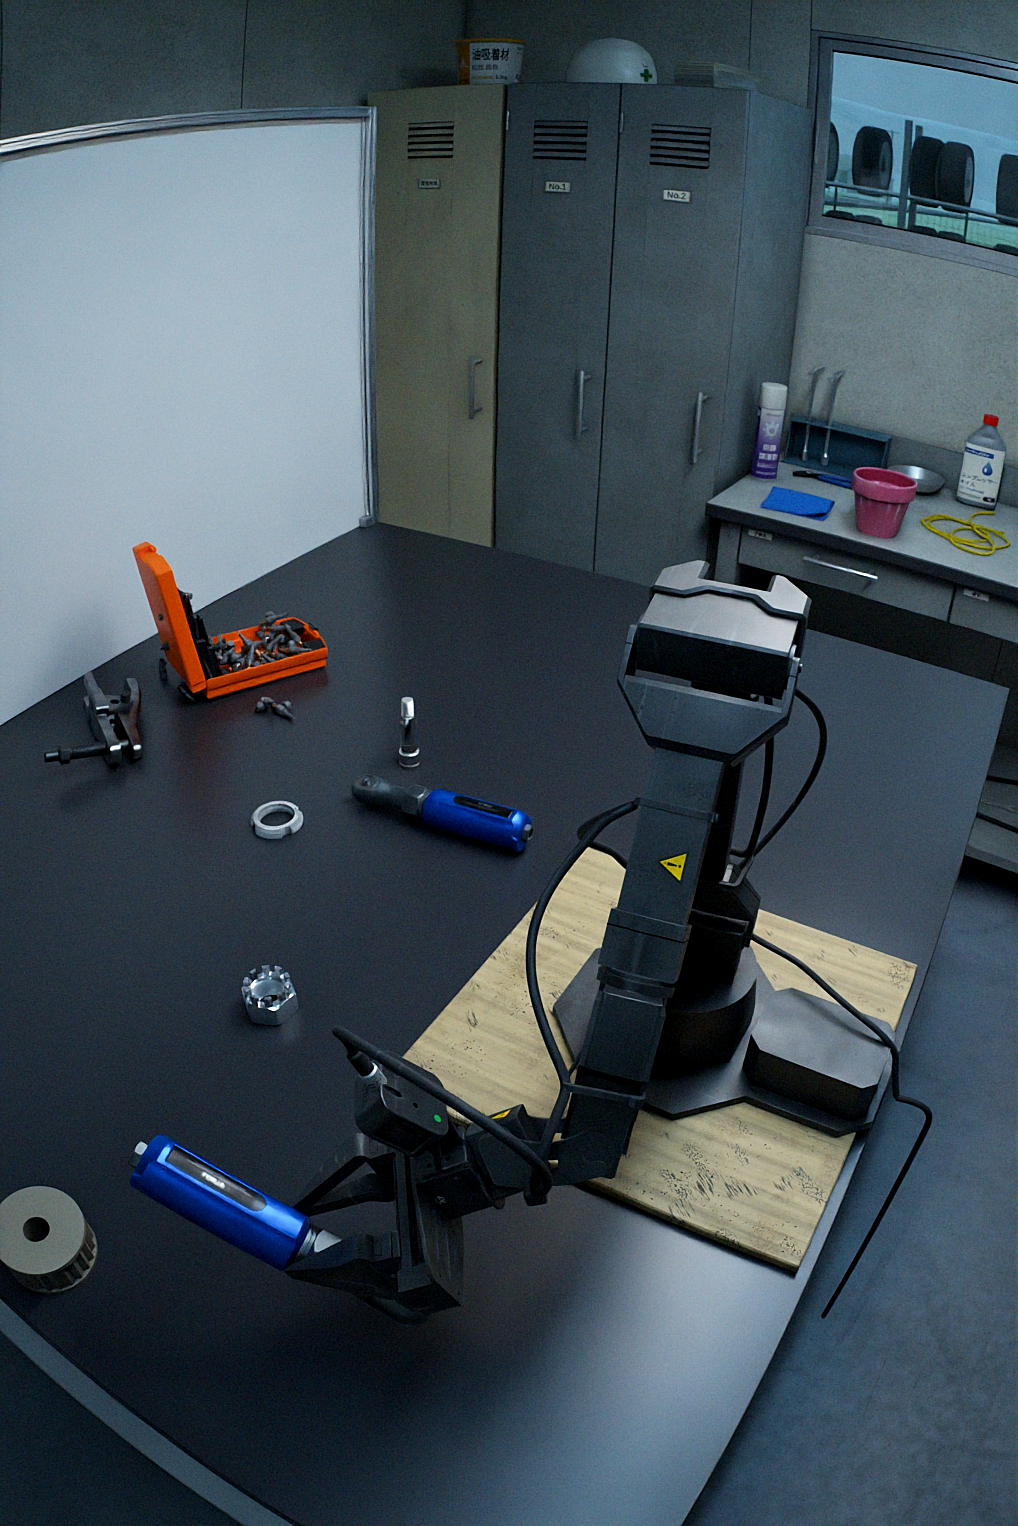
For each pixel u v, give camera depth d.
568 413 2.408
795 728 1.357
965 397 2.350
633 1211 0.755
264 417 1.580
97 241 1.145
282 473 1.668
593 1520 0.537
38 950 0.950
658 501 2.405
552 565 1.776
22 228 1.025
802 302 2.444
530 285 2.280
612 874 1.078
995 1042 2.047
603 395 2.338
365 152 1.520
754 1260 0.717
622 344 2.245
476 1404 0.612
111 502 1.355
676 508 2.390
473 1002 0.921
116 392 1.288
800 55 2.065
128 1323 0.634
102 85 1.573
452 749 1.283
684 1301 0.687
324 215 1.514
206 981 0.936
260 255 1.428
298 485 1.715
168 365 1.356
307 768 1.237
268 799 1.181
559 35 2.327
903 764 1.295
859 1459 1.290
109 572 1.397
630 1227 0.742
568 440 2.445
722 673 0.591
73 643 1.377
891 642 2.795
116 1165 0.753
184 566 1.535
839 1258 1.625
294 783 1.210
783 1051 0.813
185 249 1.290
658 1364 0.643
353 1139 0.625
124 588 1.435
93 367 1.234
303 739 1.290
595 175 2.054
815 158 2.214
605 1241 0.731
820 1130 0.807
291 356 1.582
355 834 1.134
